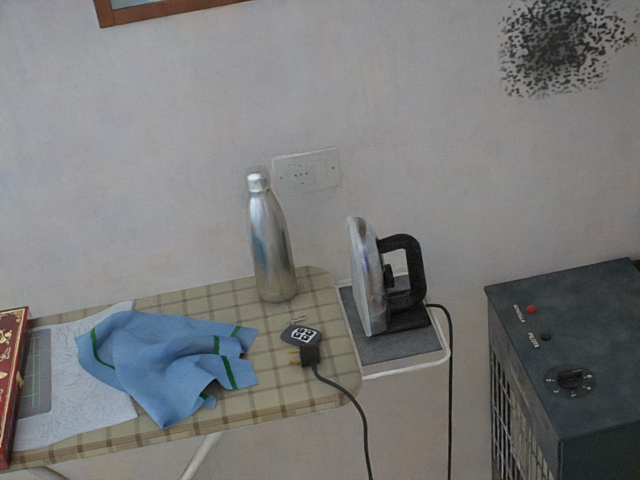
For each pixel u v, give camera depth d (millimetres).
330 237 1847
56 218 1729
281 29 1607
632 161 1867
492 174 1830
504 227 1902
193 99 1649
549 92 1755
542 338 1781
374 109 1716
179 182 1731
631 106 1799
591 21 1691
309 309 1696
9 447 1483
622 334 1769
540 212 1896
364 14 1617
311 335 1621
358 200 1813
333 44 1637
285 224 1651
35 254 1761
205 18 1575
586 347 1753
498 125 1775
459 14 1644
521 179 1847
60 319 1756
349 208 1819
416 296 1646
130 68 1600
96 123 1643
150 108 1645
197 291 1777
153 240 1787
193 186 1740
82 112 1628
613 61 1741
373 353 1602
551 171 1849
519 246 1933
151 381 1572
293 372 1570
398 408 2119
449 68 1696
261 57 1629
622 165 1868
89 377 1616
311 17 1605
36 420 1545
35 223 1727
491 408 2106
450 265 1930
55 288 1808
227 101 1662
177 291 1784
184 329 1677
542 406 1656
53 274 1791
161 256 1808
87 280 1810
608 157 1853
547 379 1699
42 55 1562
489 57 1697
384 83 1692
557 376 1693
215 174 1734
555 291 1892
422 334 1626
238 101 1665
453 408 2147
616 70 1752
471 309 2000
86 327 1727
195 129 1680
